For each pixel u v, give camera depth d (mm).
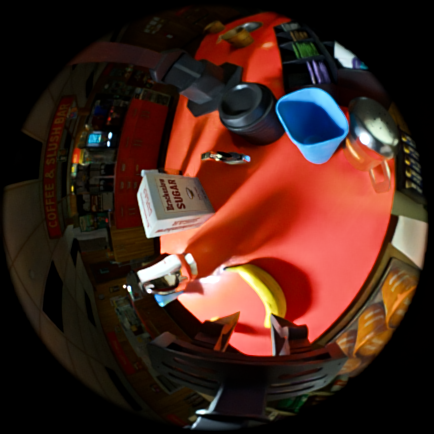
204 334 83
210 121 278
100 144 1383
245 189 242
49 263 765
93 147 1304
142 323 2409
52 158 746
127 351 1699
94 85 1355
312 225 166
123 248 2113
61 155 865
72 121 946
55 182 911
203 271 349
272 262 217
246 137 184
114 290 3696
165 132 2148
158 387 946
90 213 1638
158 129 1958
